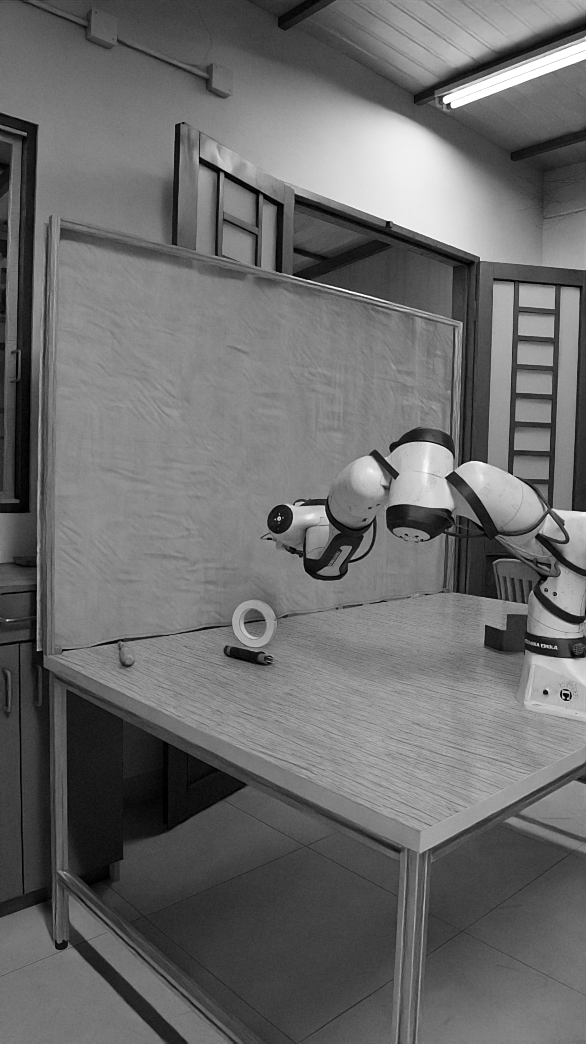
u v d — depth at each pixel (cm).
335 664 173.6
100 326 181.9
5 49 212.2
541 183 422.8
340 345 240.2
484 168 382.6
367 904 201.9
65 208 229.0
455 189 366.2
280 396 222.4
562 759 117.9
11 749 184.0
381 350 252.8
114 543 189.2
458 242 370.2
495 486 129.3
